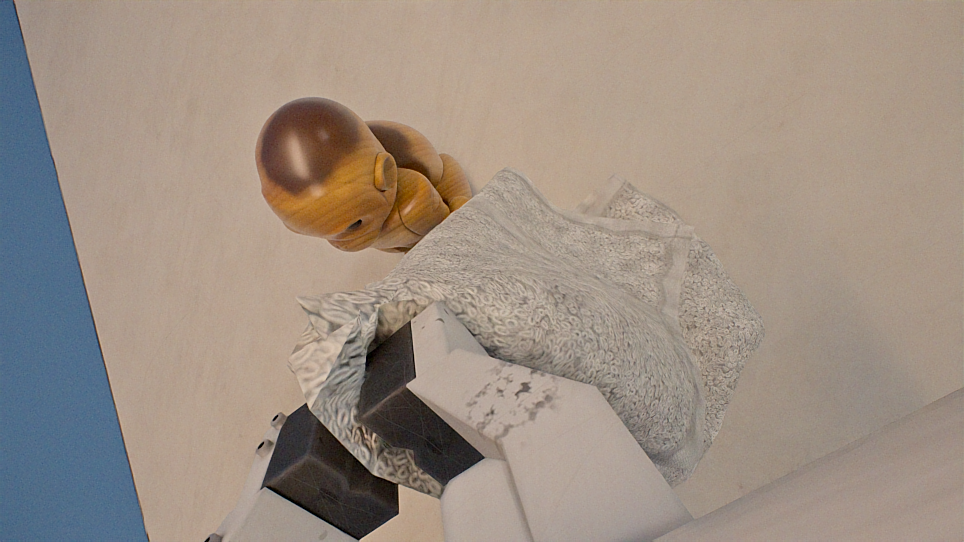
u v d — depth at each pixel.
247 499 0.052
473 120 0.255
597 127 0.228
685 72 0.213
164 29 0.362
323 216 0.129
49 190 0.406
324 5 0.298
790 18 0.197
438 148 0.264
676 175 0.214
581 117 0.232
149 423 0.362
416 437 0.050
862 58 0.187
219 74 0.336
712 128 0.208
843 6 0.190
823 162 0.192
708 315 0.183
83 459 0.342
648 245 0.200
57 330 0.363
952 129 0.176
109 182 0.387
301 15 0.306
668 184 0.215
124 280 0.378
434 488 0.060
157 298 0.361
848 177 0.188
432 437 0.050
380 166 0.132
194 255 0.344
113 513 0.346
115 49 0.387
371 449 0.054
